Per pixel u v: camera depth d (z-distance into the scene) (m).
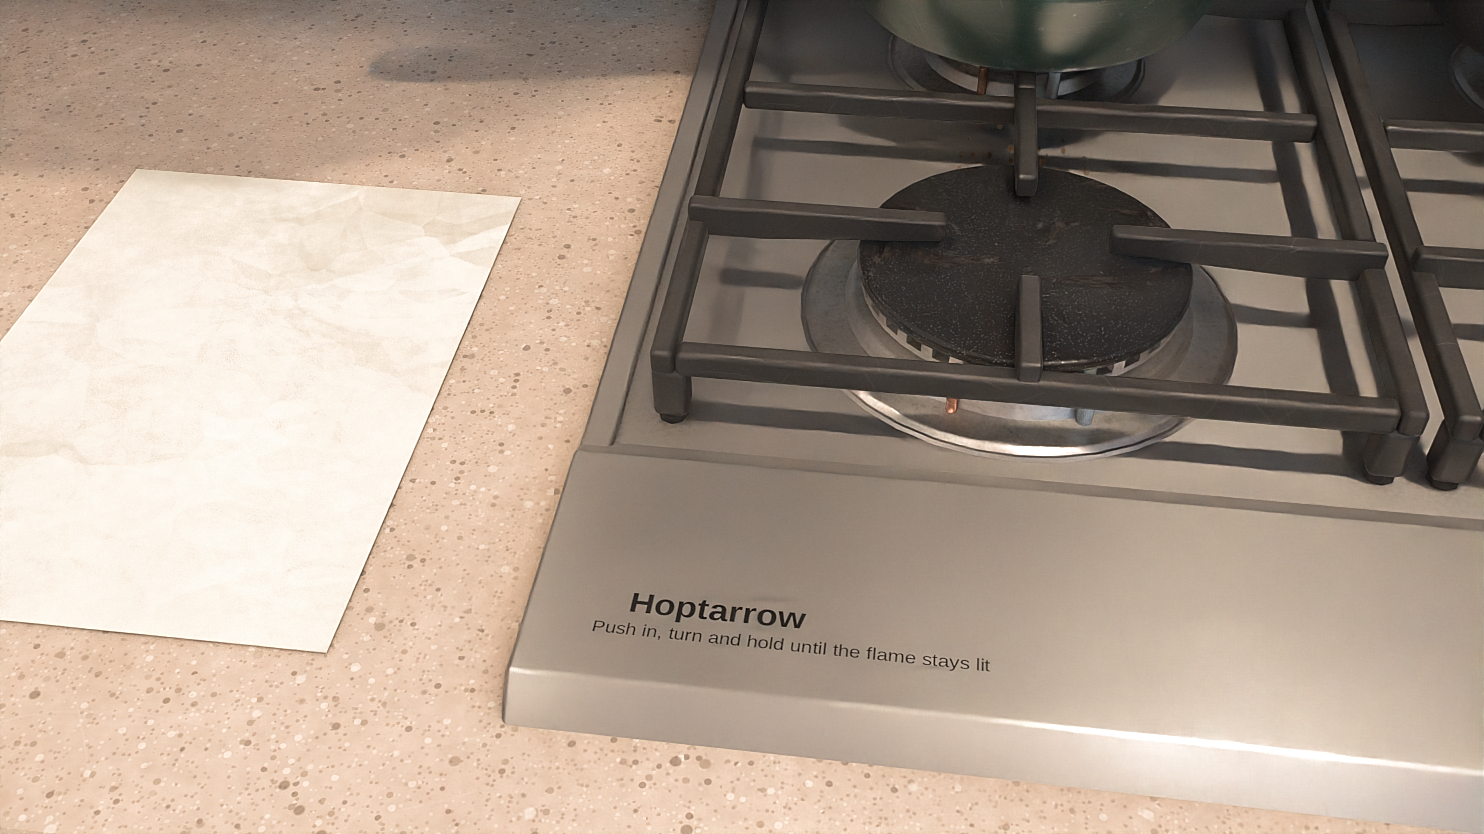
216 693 0.444
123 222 0.623
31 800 0.418
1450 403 0.481
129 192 0.639
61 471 0.513
